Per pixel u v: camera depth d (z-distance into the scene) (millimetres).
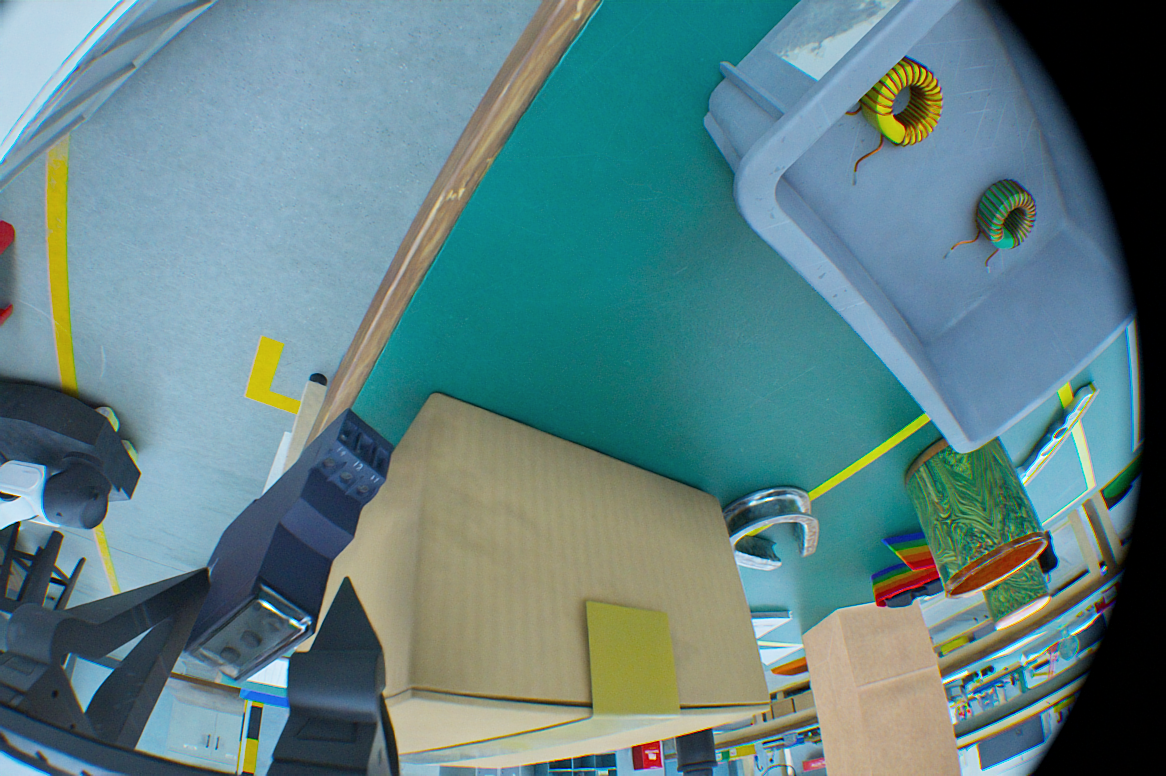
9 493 1190
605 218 186
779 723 2119
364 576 266
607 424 275
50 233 947
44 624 102
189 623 159
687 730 261
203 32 688
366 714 97
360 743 91
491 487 236
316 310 1166
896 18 75
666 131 159
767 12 125
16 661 95
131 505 1874
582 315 221
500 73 167
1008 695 4283
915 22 74
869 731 444
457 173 173
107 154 832
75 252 996
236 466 1640
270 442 1539
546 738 239
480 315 221
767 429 279
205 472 1671
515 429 265
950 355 210
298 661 103
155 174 882
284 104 808
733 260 198
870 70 85
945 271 190
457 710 181
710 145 162
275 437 1520
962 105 132
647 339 230
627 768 6691
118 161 848
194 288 1103
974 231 172
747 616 268
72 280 1054
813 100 93
